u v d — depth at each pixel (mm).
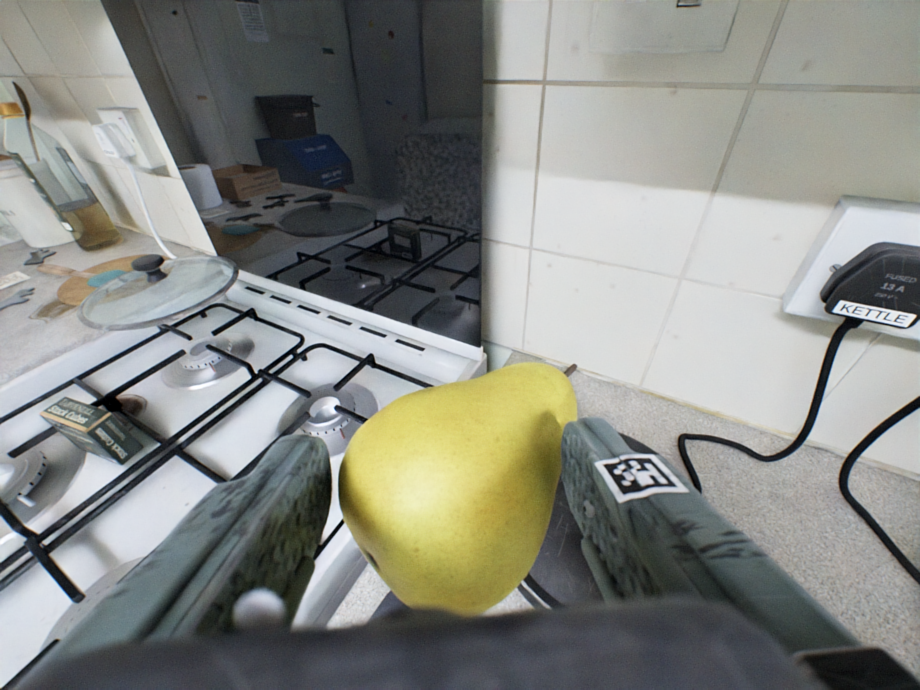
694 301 362
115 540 373
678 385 424
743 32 246
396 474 91
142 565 59
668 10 238
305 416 441
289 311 626
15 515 361
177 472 430
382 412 111
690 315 372
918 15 210
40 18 601
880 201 256
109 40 551
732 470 368
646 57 276
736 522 330
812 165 267
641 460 82
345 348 592
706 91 271
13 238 1269
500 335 513
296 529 87
